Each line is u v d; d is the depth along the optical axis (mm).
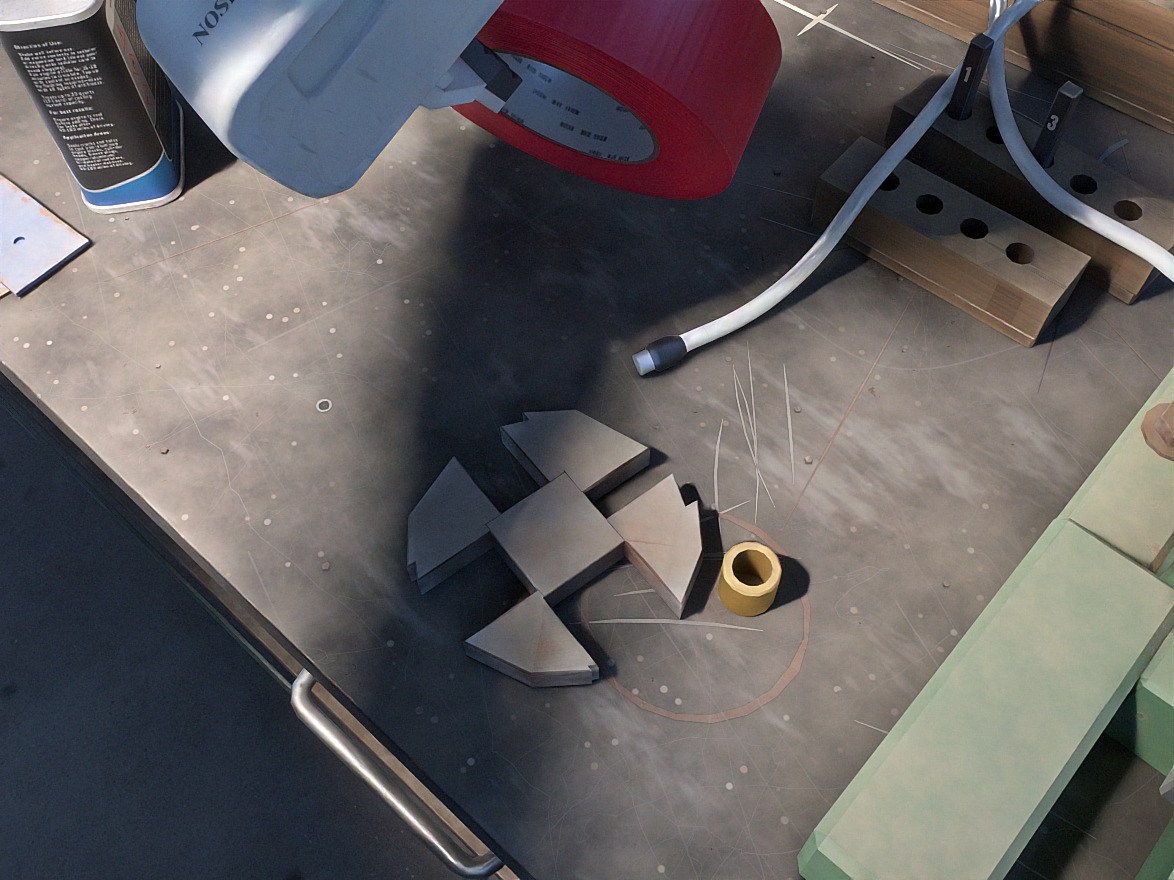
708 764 396
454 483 441
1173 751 378
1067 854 379
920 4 595
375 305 506
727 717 405
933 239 484
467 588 433
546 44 377
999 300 481
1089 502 427
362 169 357
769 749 399
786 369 485
